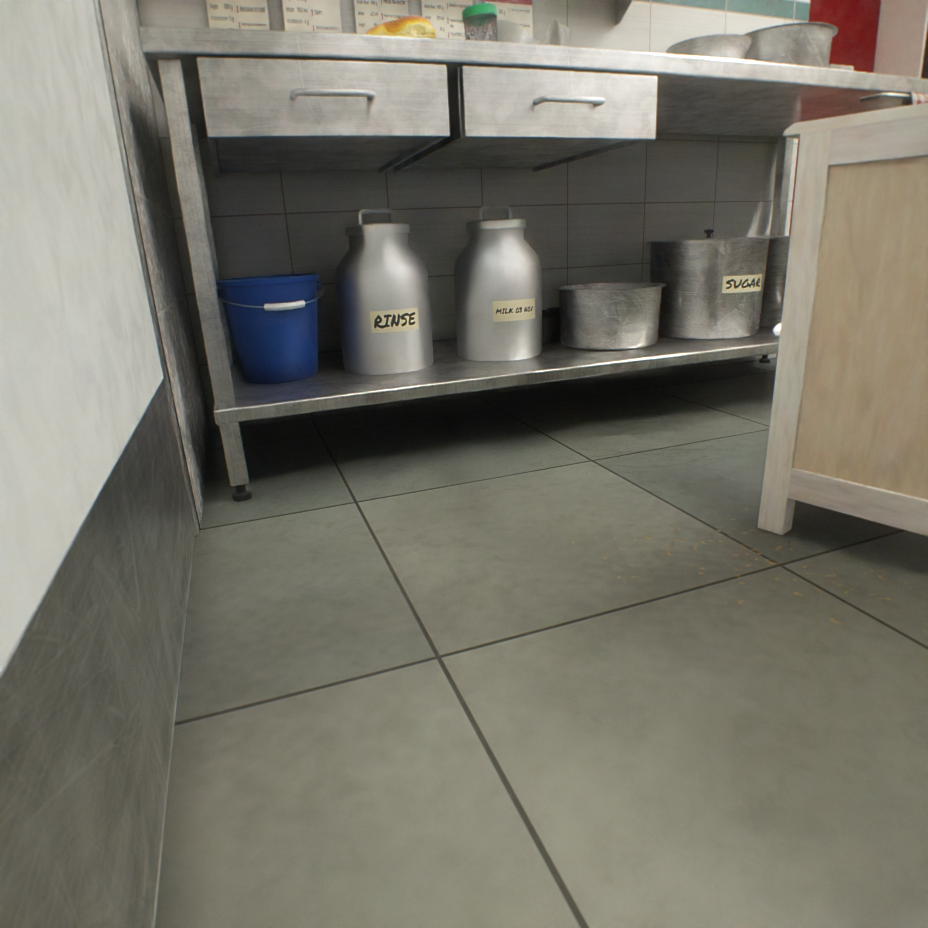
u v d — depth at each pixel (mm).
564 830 527
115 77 938
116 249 778
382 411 1962
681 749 606
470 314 1567
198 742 646
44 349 434
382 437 1687
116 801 418
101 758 404
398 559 1016
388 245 1433
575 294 1640
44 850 295
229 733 657
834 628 776
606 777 579
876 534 1010
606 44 1889
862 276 843
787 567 926
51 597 367
